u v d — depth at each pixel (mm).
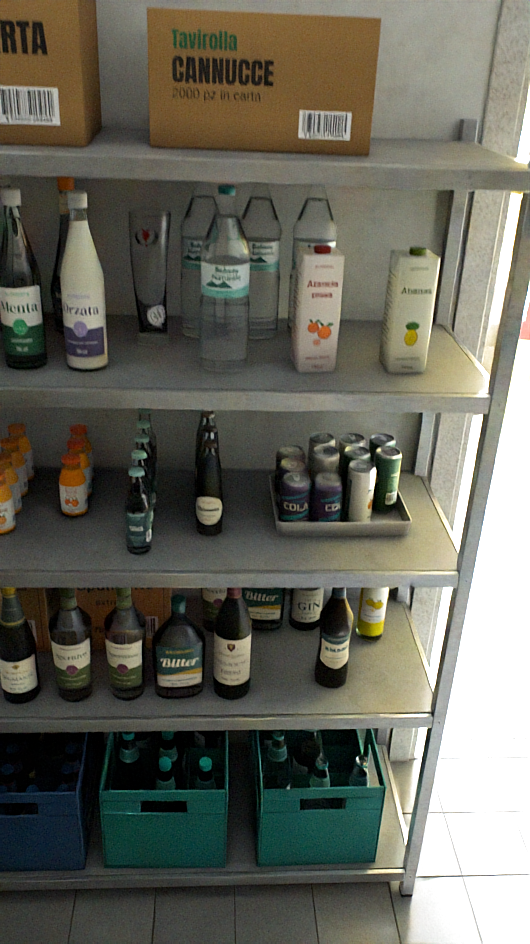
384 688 1878
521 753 2543
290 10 1557
